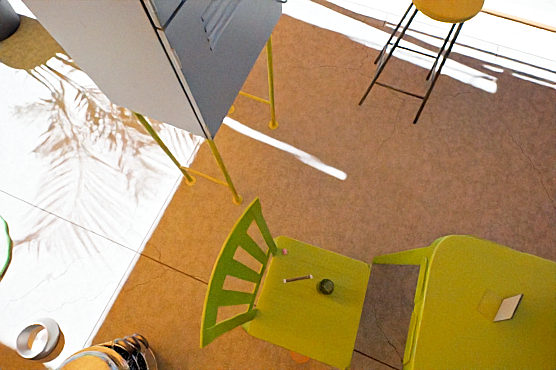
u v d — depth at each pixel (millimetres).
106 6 557
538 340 826
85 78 2001
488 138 1841
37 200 1711
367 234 1641
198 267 1583
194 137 1848
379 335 1471
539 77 1996
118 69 767
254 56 1033
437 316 848
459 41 2103
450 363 807
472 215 1676
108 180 1752
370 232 1644
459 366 805
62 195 1721
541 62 2039
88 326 1487
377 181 1746
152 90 798
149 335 1473
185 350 1450
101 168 1778
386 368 1422
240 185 1739
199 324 1489
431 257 909
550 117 1891
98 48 710
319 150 1815
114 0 533
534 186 1734
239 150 1817
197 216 1677
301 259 1164
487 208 1689
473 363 807
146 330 1480
